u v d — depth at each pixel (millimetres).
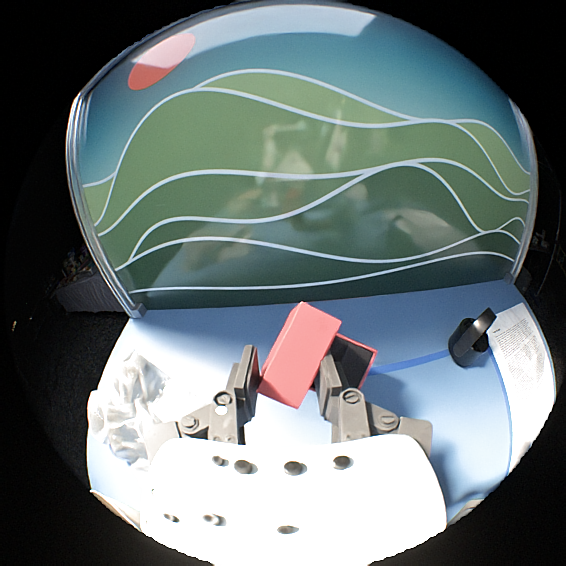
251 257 291
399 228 251
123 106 90
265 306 354
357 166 199
